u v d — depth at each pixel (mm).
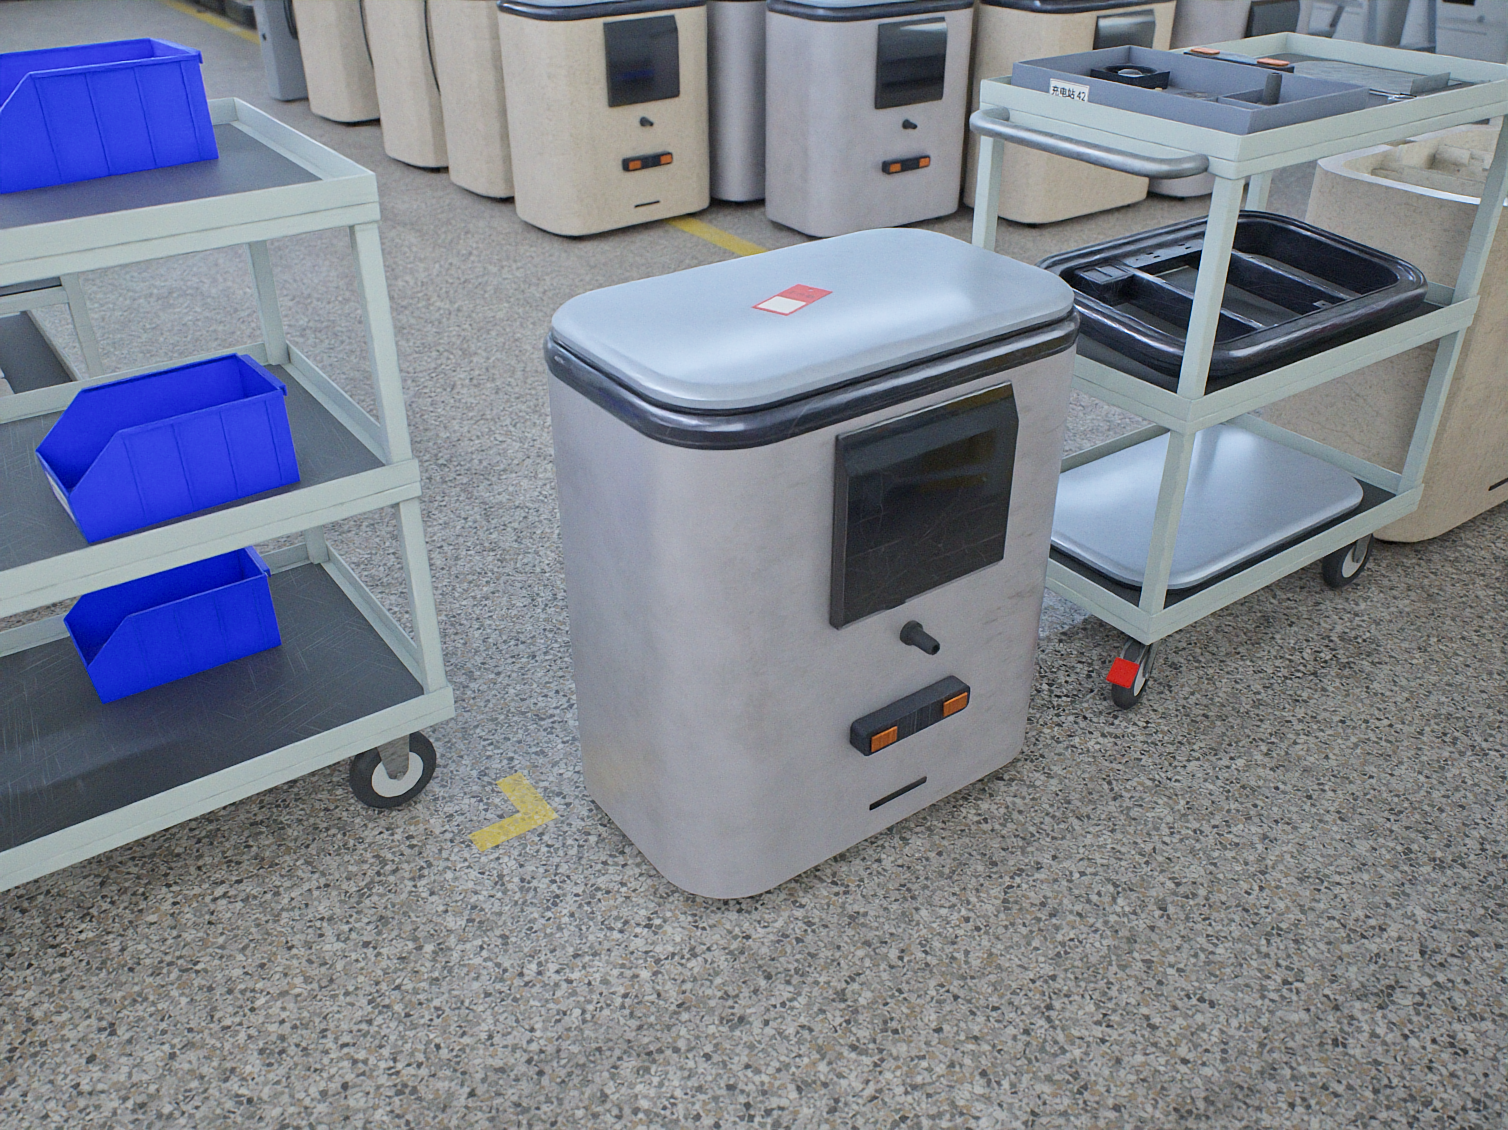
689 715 1497
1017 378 1515
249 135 1665
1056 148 1662
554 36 3799
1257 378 1778
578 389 1442
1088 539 2069
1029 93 1776
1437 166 2527
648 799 1633
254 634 1839
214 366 1601
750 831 1585
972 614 1659
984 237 1936
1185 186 4473
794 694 1516
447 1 4251
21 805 1575
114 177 1484
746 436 1309
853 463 1383
